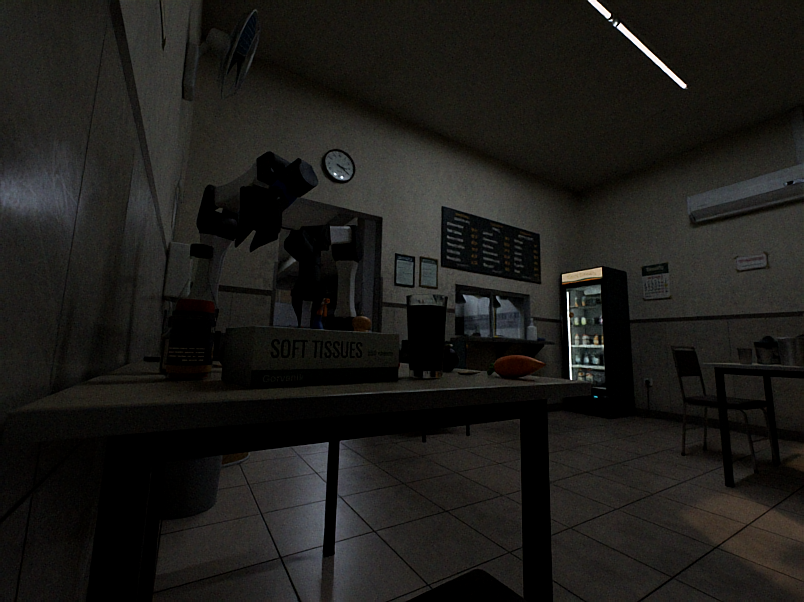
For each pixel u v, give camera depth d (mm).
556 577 1251
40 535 387
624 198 4924
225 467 2268
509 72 3179
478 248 4241
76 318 430
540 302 4788
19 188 263
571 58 3010
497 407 570
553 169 4856
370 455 2596
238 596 1117
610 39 2818
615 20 2600
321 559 1321
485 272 4262
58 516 444
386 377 532
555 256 5072
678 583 1236
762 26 2673
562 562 1341
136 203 751
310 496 1867
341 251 1206
